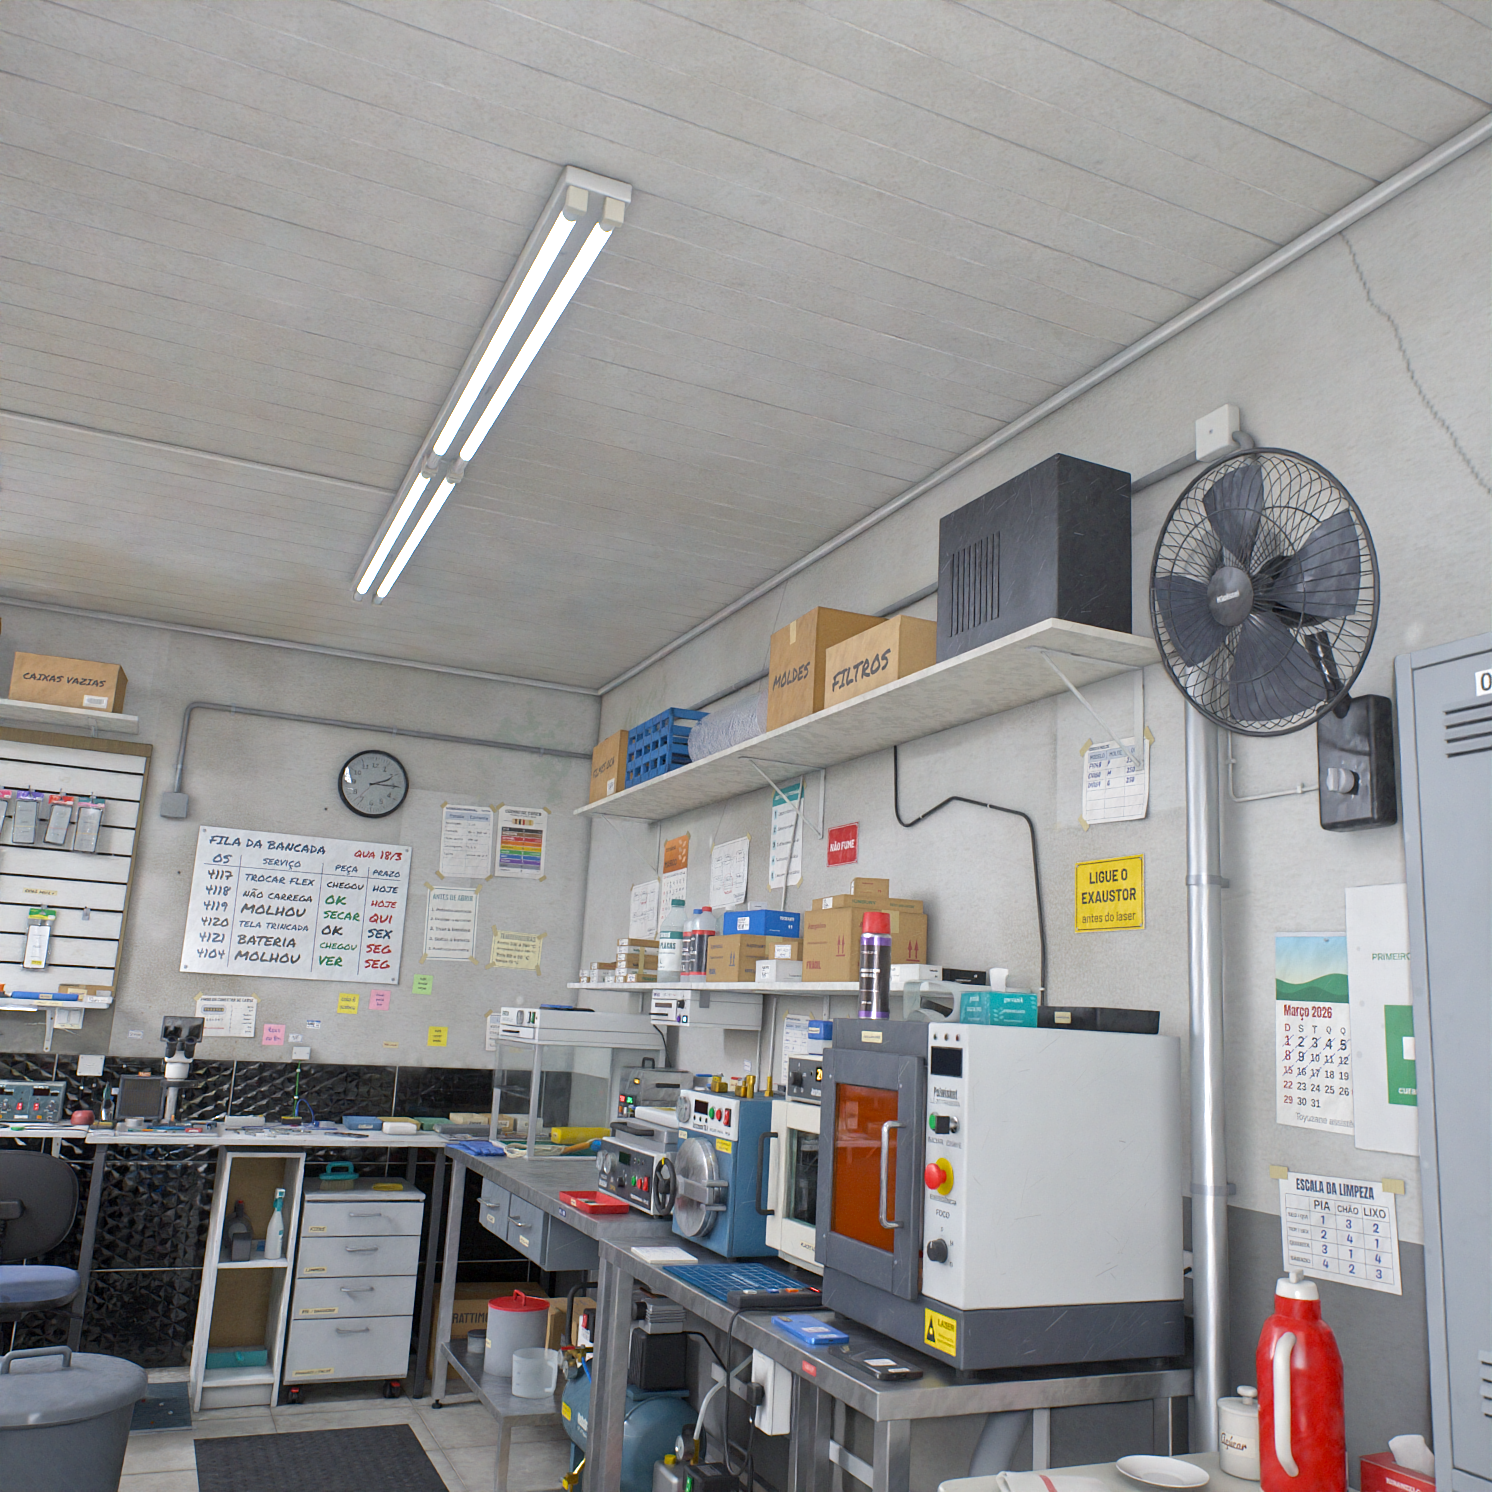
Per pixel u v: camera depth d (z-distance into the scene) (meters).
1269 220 2.208
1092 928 2.532
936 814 3.105
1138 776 2.470
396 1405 4.347
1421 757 1.453
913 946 3.017
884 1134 2.096
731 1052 3.992
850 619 3.287
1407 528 1.992
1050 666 2.529
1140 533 2.561
